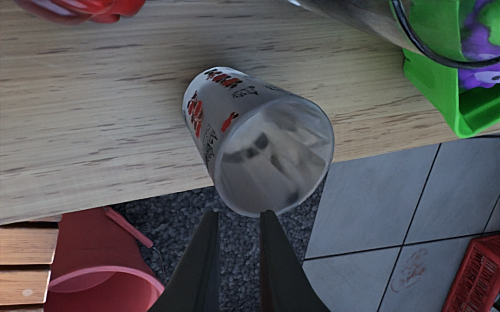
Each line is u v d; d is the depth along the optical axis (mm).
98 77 186
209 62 202
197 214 1178
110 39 181
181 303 71
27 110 180
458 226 1683
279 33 210
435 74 216
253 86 168
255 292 1395
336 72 232
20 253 521
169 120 207
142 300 1019
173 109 205
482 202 1678
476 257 1733
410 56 236
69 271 794
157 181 218
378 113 256
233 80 178
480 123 221
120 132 200
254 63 211
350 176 1343
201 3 190
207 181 229
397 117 263
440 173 1506
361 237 1485
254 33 205
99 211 1005
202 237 88
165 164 216
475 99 230
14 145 184
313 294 73
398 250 1598
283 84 223
